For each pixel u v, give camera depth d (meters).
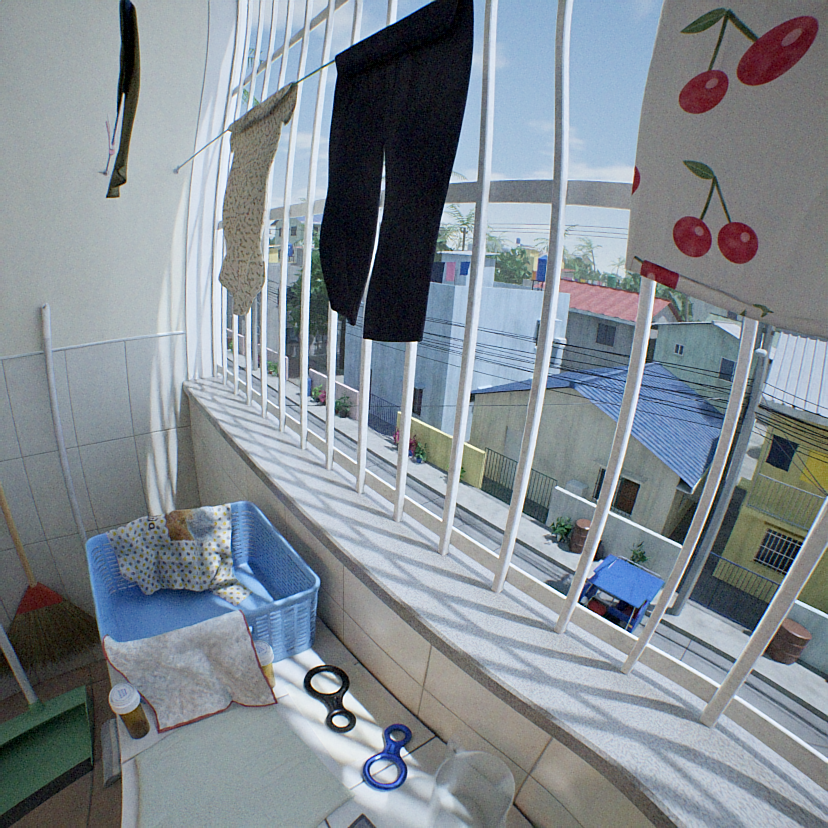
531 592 0.506
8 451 0.957
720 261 0.177
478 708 0.456
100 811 0.880
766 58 0.144
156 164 1.026
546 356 0.441
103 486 1.196
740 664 0.290
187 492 1.407
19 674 0.938
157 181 1.049
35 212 0.851
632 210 0.202
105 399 1.143
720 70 0.153
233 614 0.553
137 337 1.161
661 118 0.177
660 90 0.175
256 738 0.488
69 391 1.058
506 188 0.449
